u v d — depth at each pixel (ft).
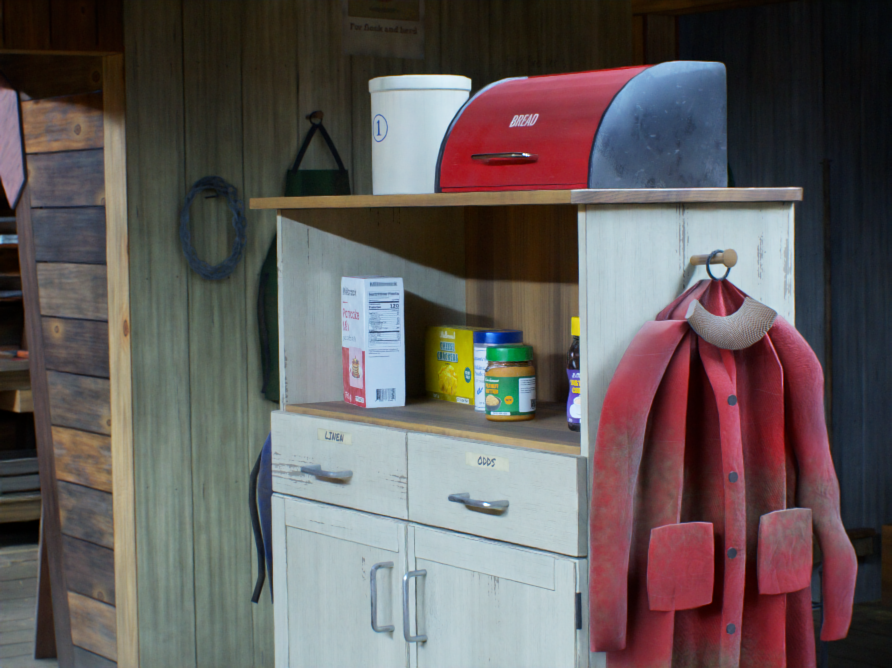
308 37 20.590
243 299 20.306
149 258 19.730
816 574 24.713
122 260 19.718
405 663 10.451
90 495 20.604
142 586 19.825
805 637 9.783
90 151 20.235
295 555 11.378
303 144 20.409
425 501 10.252
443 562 10.118
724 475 9.286
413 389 11.995
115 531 20.134
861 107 24.848
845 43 24.631
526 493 9.533
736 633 9.395
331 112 20.771
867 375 25.048
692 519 9.390
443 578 10.147
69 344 20.871
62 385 21.067
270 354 20.319
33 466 30.439
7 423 32.703
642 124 9.657
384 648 10.640
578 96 9.844
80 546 20.871
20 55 21.618
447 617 10.133
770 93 24.001
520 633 9.622
